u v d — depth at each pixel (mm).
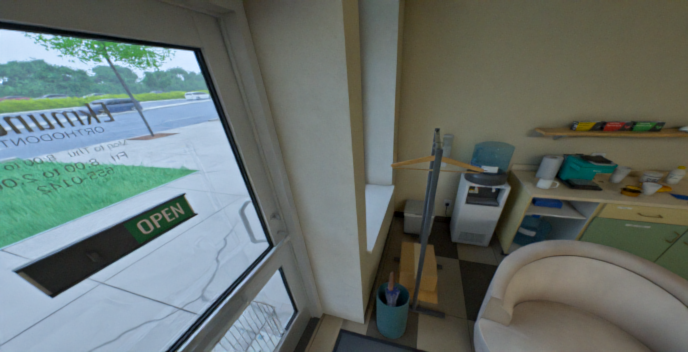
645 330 1065
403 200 2588
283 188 986
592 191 1606
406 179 2427
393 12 1430
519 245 2060
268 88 795
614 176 1691
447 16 1608
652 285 1052
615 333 1108
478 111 1878
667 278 1016
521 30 1537
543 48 1555
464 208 2009
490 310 1190
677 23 1330
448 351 1366
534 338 1090
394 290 1172
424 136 2120
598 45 1472
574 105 1675
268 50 723
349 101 744
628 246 1628
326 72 708
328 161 892
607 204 1515
